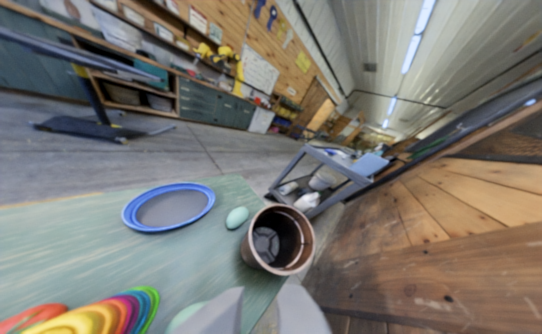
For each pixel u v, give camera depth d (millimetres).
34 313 133
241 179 532
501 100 1036
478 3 1464
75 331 81
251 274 259
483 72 2240
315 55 2829
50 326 79
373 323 302
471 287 237
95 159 801
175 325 157
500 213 335
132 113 1534
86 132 877
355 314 341
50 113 1002
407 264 359
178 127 1690
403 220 578
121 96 1437
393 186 1081
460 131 1027
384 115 6972
